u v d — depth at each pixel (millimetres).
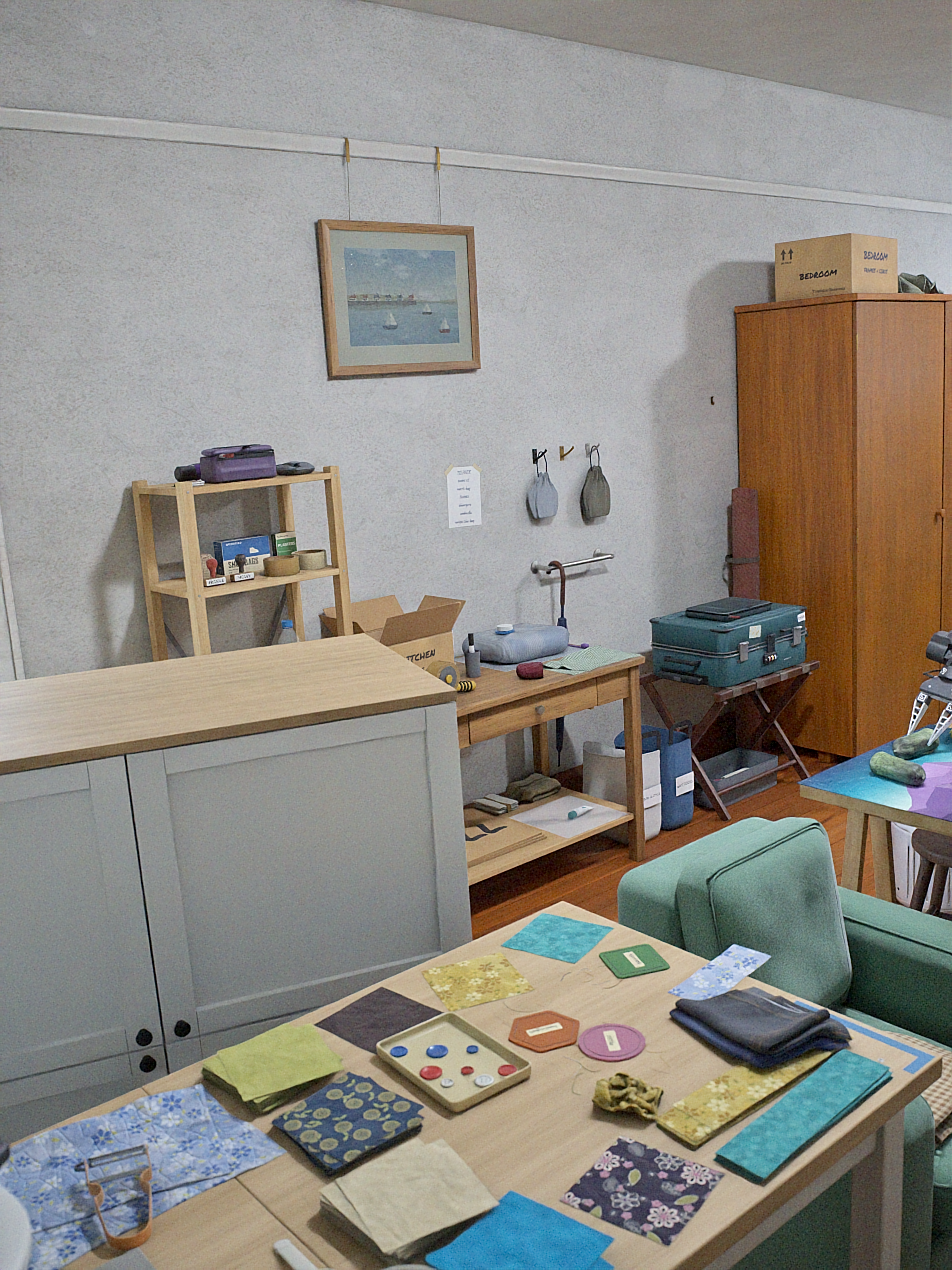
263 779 1790
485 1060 1421
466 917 1943
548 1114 1313
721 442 5028
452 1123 1308
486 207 4059
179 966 1778
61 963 1725
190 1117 1345
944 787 2573
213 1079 1404
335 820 1844
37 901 1697
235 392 3526
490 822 4034
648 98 4507
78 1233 1161
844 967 2258
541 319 4283
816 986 2191
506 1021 1515
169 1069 1800
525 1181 1202
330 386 3738
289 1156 1267
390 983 1633
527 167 4140
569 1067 1402
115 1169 1258
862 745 4906
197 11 3304
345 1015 1553
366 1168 1202
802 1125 1248
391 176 3792
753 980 1576
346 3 3609
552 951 1694
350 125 3671
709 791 4484
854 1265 1424
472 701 3559
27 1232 722
